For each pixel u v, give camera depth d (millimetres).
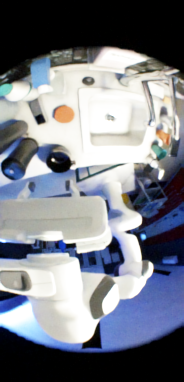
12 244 2554
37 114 206
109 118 388
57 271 74
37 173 481
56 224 123
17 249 2735
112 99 268
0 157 307
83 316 50
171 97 54
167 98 136
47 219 122
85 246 125
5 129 140
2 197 1679
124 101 282
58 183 1755
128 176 687
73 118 261
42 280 58
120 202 623
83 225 131
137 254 443
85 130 323
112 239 5526
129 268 365
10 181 466
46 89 59
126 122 411
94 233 126
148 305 824
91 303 73
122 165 584
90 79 120
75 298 65
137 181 1628
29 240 117
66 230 120
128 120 399
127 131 467
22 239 96
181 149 1258
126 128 448
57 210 132
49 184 1726
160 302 732
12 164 205
